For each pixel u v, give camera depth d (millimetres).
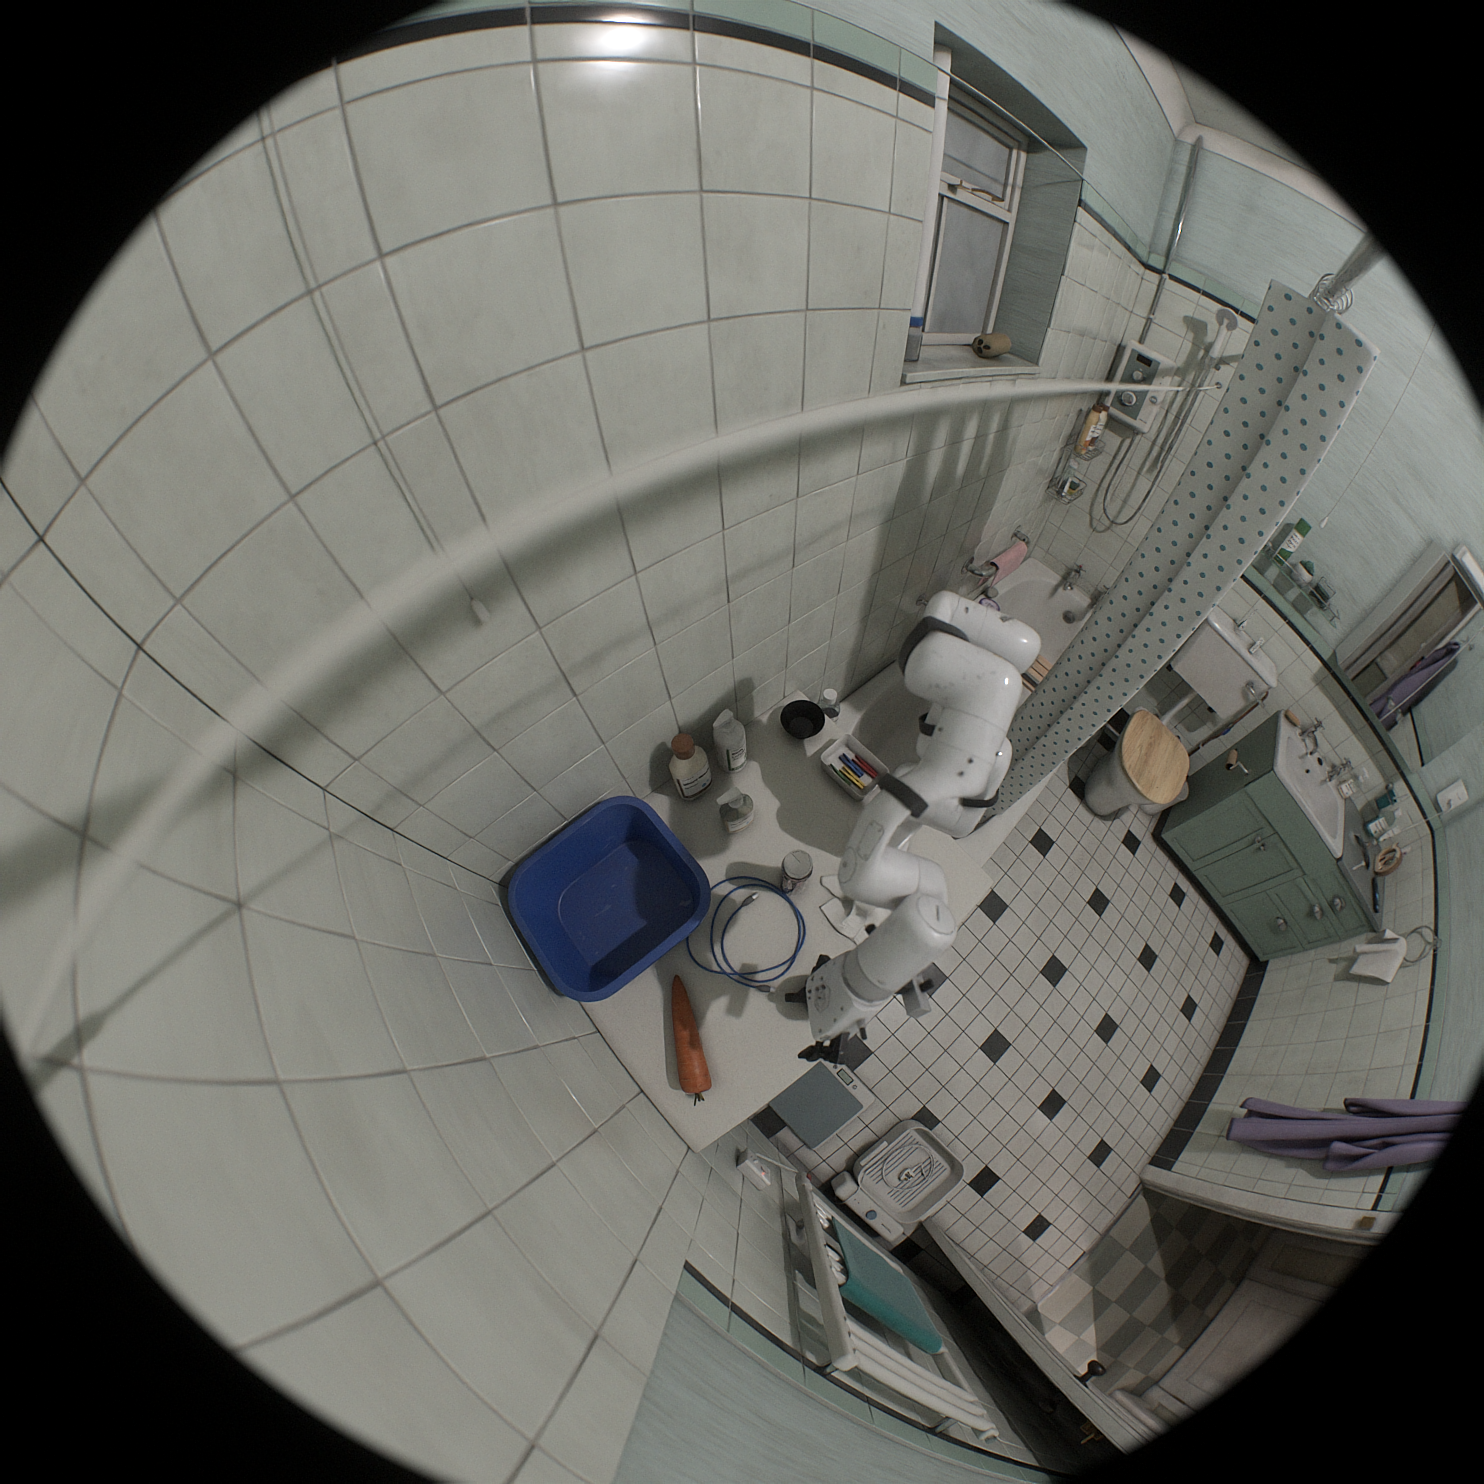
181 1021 98
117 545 104
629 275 279
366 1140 178
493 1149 293
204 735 235
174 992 104
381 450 263
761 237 302
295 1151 117
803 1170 1100
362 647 372
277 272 89
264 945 211
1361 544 537
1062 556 1783
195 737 221
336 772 431
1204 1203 556
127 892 98
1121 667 683
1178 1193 693
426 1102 270
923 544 1086
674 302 327
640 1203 399
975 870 938
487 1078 381
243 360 118
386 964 363
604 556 529
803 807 1028
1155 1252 658
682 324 353
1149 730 1505
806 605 934
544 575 488
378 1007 305
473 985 507
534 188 163
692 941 882
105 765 105
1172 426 988
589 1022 782
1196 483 409
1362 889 671
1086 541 1629
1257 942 1231
